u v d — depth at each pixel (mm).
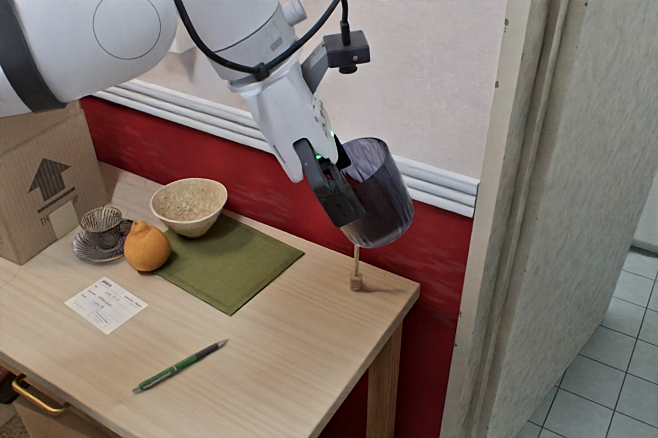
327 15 493
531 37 713
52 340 878
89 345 870
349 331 884
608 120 1083
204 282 963
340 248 1046
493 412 1320
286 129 531
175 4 440
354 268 927
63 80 403
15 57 381
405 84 811
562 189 1040
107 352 859
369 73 831
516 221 930
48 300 941
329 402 790
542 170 956
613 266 1699
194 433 756
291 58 517
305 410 781
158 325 898
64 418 1317
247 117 982
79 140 1034
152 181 1194
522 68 722
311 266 995
